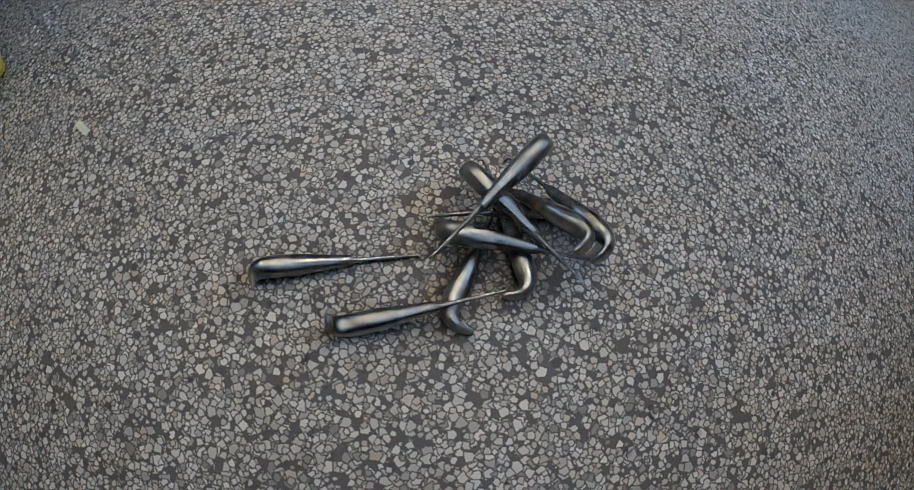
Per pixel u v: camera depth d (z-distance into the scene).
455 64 0.671
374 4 0.713
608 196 0.605
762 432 0.493
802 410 0.507
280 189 0.566
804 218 0.630
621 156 0.633
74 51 0.638
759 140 0.681
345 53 0.663
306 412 0.466
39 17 0.674
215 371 0.471
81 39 0.650
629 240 0.582
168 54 0.643
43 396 0.424
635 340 0.530
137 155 0.567
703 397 0.508
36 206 0.520
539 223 0.579
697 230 0.599
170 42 0.654
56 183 0.537
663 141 0.653
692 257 0.581
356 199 0.570
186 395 0.456
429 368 0.498
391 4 0.715
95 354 0.457
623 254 0.573
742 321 0.551
